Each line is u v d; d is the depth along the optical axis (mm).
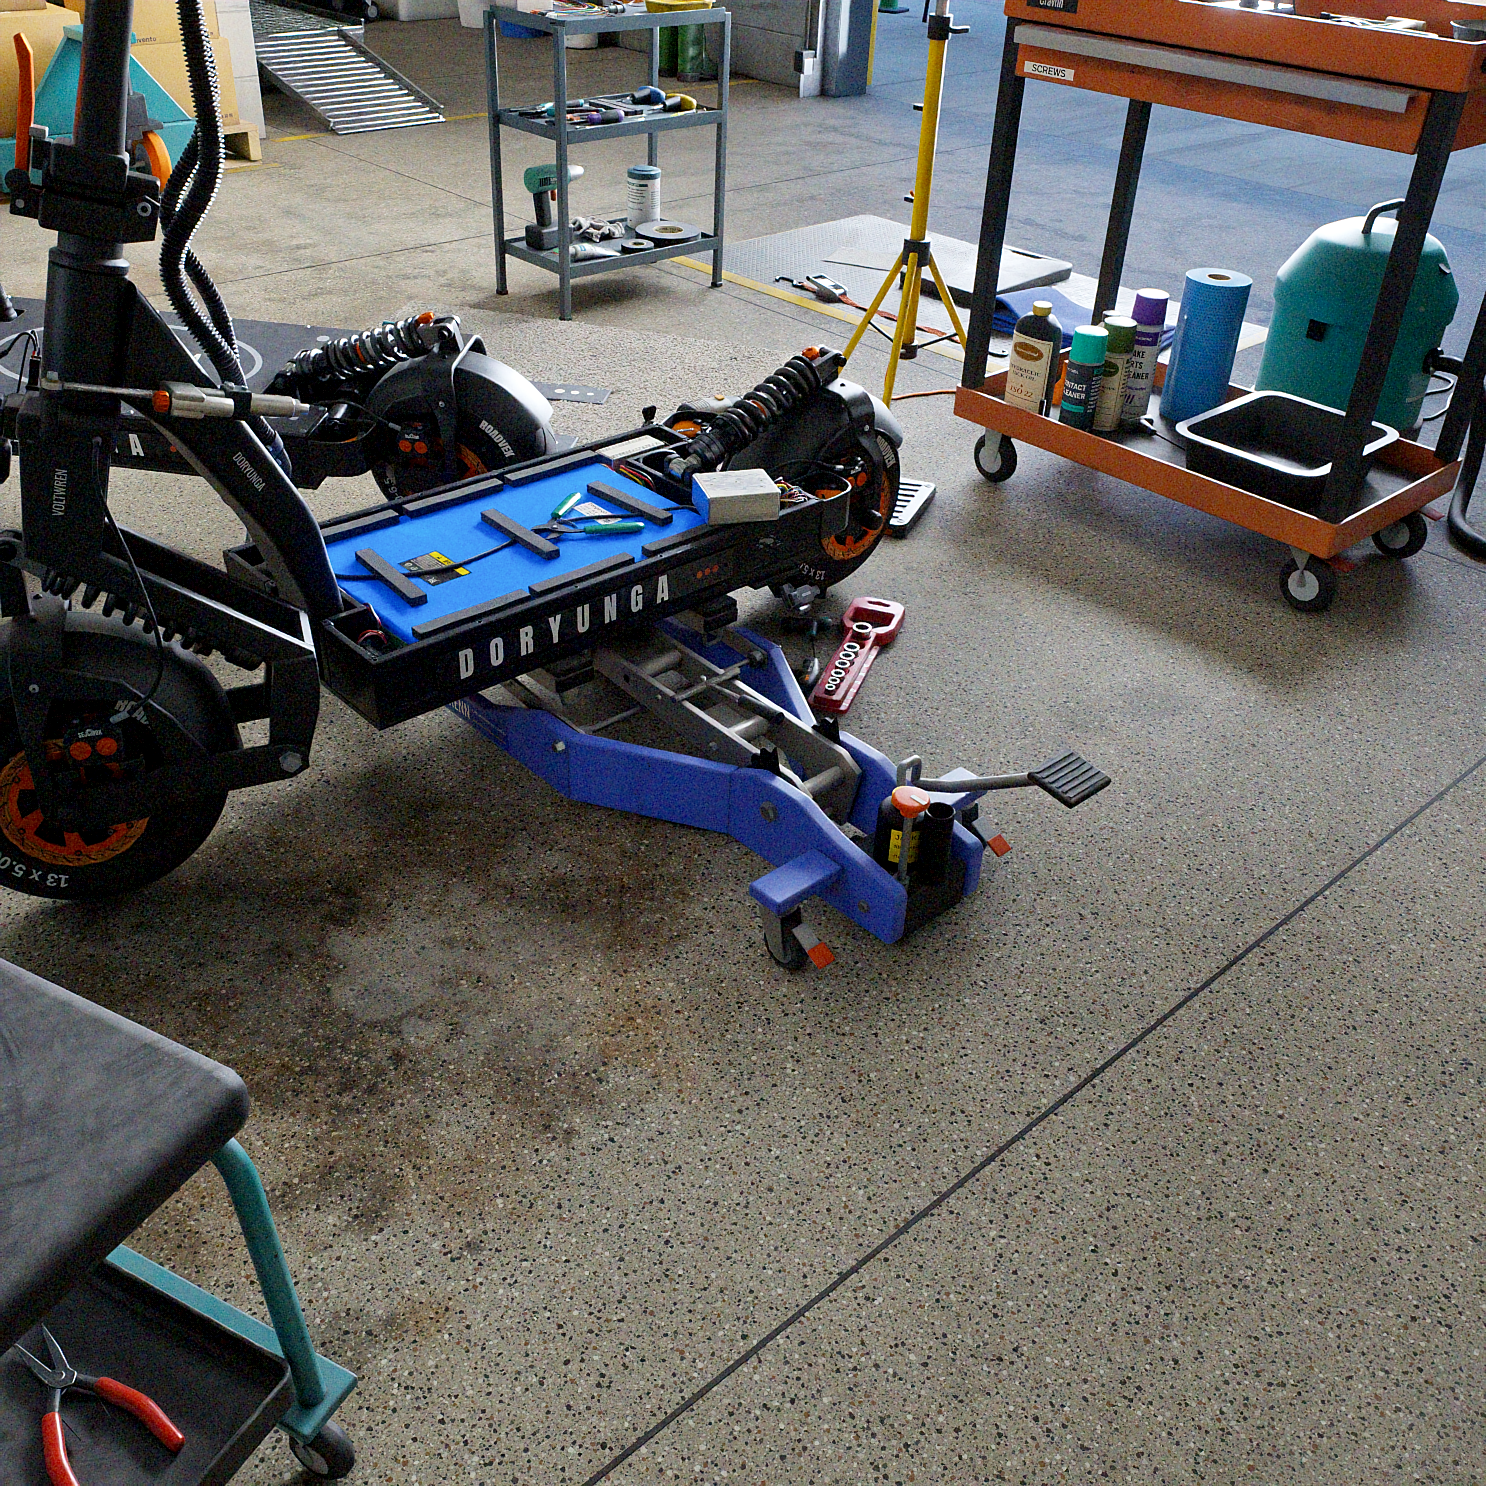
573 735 1863
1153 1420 1254
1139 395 2804
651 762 1833
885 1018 1645
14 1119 931
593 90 6162
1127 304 3890
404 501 2059
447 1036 1596
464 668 1789
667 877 1838
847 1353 1296
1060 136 5740
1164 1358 1303
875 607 2401
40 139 1397
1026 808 1991
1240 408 2688
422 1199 1416
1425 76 2011
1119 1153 1496
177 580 1679
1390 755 2135
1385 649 2399
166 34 4532
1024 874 1871
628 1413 1241
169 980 1652
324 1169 1441
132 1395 1081
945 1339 1311
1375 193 5131
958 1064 1591
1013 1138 1507
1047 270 4003
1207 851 1926
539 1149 1472
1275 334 2999
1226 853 1924
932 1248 1391
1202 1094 1568
